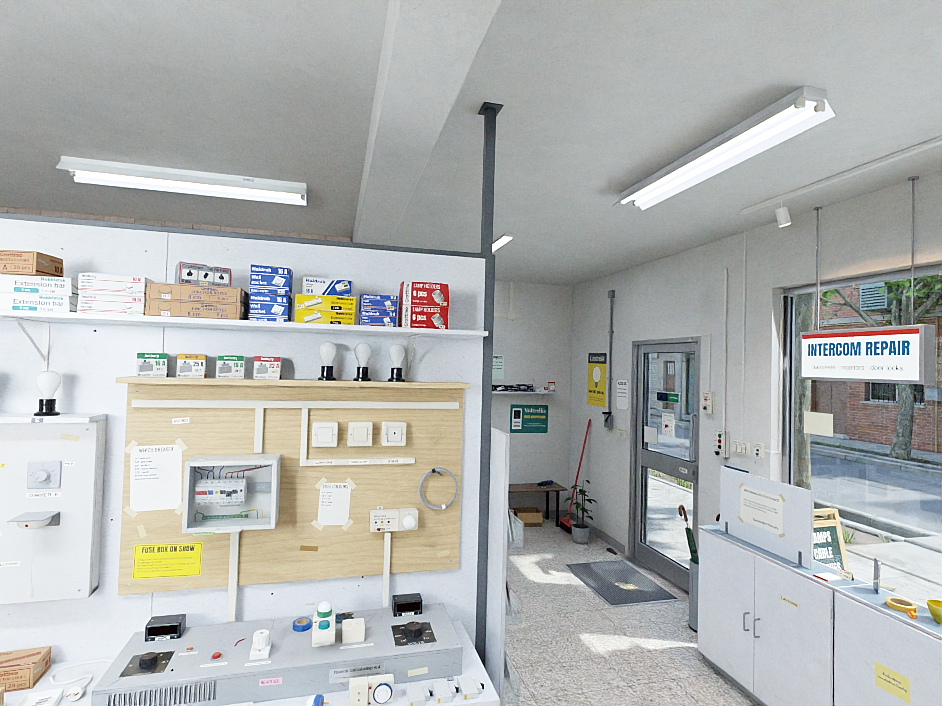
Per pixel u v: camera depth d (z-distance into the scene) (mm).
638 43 1632
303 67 1816
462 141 2379
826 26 1532
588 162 2582
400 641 1614
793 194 2906
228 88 1972
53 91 2036
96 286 1487
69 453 1572
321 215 3654
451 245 4464
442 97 1568
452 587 1938
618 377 5385
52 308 1458
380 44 1672
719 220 3515
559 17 1520
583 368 6145
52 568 1556
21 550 1537
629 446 5145
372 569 1844
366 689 1437
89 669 1581
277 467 1676
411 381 1896
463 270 1970
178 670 1438
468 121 2182
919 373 2576
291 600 1792
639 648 3437
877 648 2232
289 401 1767
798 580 2612
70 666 1587
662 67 1757
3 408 1591
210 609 1727
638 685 3037
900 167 2549
